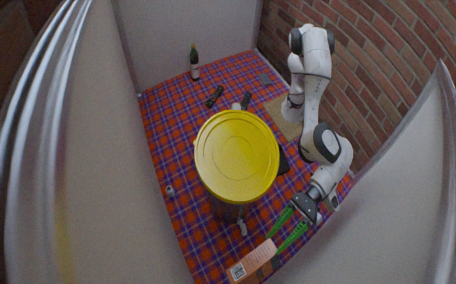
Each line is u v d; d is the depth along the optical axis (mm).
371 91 855
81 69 213
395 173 371
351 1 753
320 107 1317
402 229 167
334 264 320
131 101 826
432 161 176
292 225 902
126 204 284
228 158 649
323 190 494
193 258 802
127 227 246
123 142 416
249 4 1303
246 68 1504
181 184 984
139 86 1256
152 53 1164
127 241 222
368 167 876
